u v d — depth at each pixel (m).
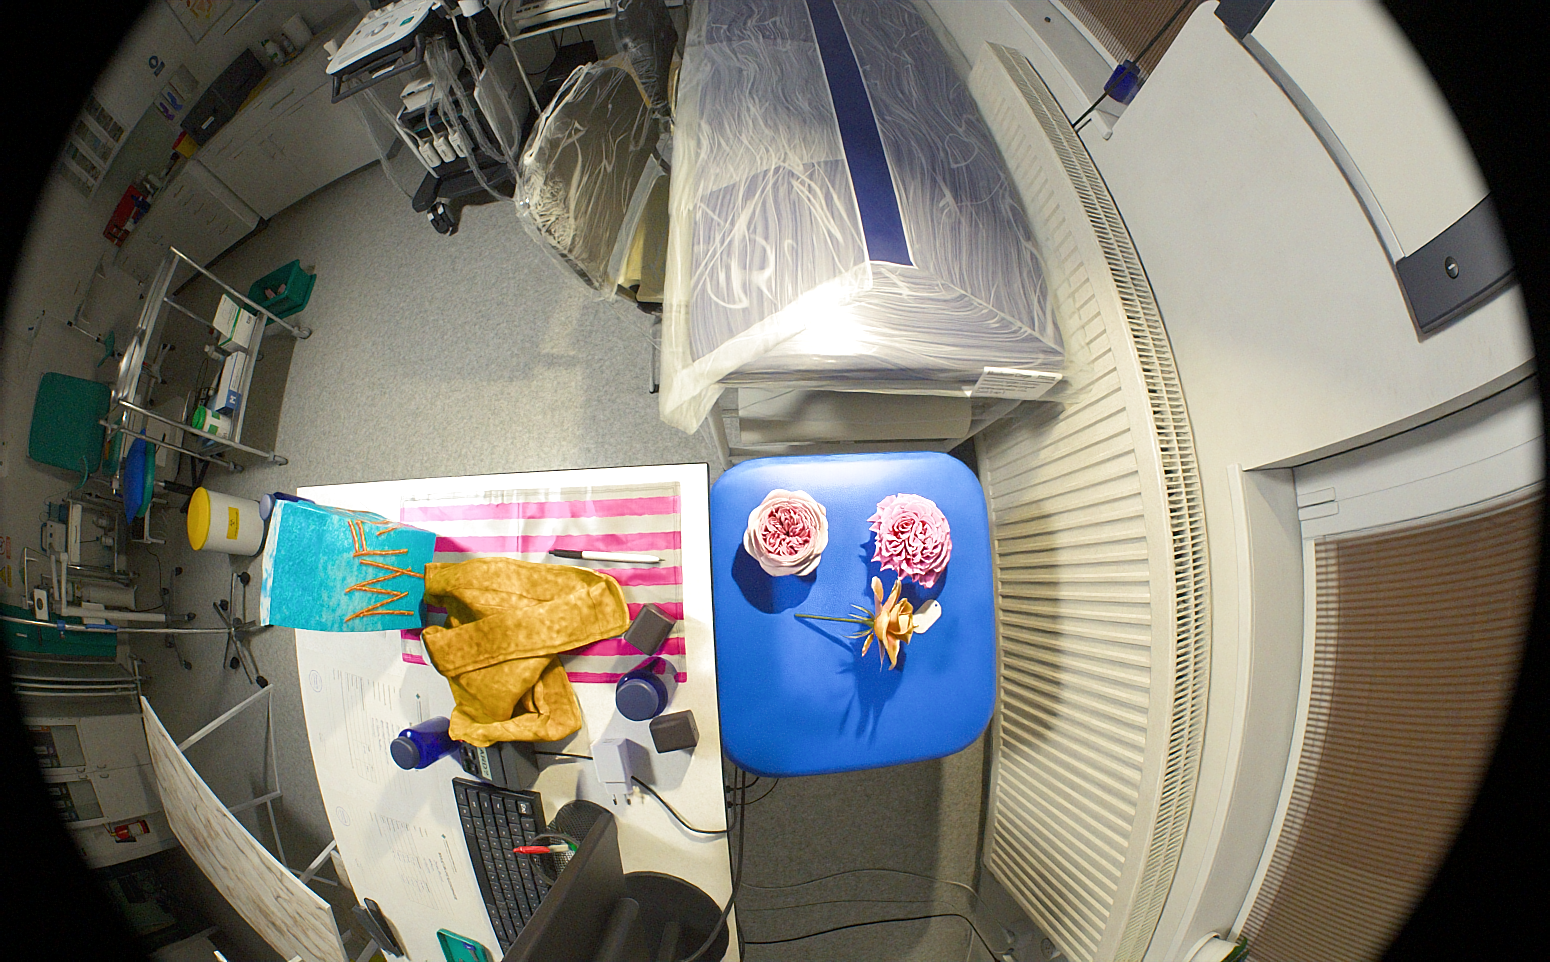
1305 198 0.242
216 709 1.108
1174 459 0.527
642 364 1.446
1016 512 0.969
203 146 0.751
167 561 1.226
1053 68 0.664
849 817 1.202
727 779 1.219
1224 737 0.428
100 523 0.866
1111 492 0.645
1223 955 0.220
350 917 0.653
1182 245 0.509
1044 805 0.733
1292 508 0.448
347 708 0.481
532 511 0.544
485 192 1.595
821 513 0.583
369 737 0.476
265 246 1.602
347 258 1.548
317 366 1.443
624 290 0.969
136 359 0.528
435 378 1.432
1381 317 0.177
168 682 1.077
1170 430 0.535
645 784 0.487
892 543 0.562
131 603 1.081
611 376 1.438
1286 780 0.341
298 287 1.433
